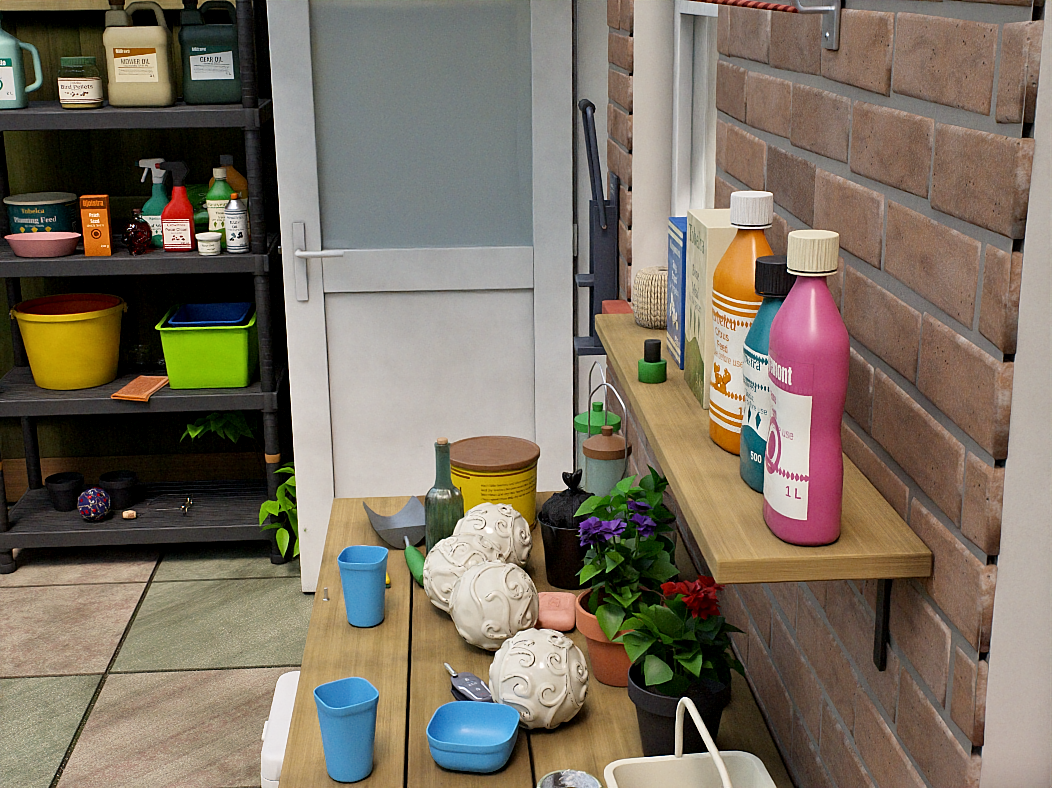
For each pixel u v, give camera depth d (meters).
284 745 2.785
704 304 1.468
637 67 2.807
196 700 3.681
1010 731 1.059
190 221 4.308
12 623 4.145
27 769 3.370
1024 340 0.976
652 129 2.842
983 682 1.047
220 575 4.461
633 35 2.791
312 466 4.187
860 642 1.328
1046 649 1.042
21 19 4.678
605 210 3.003
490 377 4.152
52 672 3.845
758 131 1.699
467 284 4.059
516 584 1.863
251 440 4.911
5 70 4.168
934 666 1.128
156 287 4.949
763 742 1.670
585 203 4.071
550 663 1.658
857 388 1.315
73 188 4.837
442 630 1.969
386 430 4.183
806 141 1.468
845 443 1.364
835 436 1.109
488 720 1.678
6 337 4.963
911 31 1.141
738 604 1.885
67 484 4.595
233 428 4.732
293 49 3.862
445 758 1.597
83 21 4.691
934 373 1.107
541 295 4.077
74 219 4.478
